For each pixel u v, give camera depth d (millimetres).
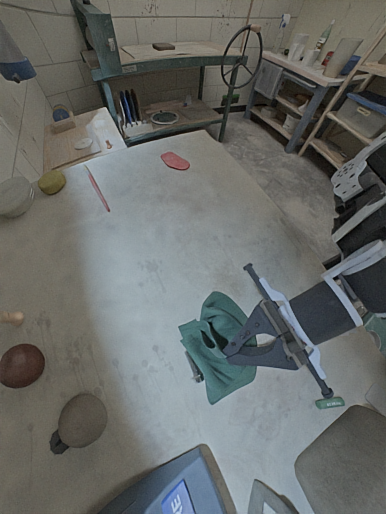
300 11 1473
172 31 1233
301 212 1498
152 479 173
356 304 1145
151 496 154
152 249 344
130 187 413
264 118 1958
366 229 157
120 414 225
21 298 290
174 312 296
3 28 446
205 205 396
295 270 336
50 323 276
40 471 189
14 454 194
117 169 441
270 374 256
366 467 165
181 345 274
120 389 241
